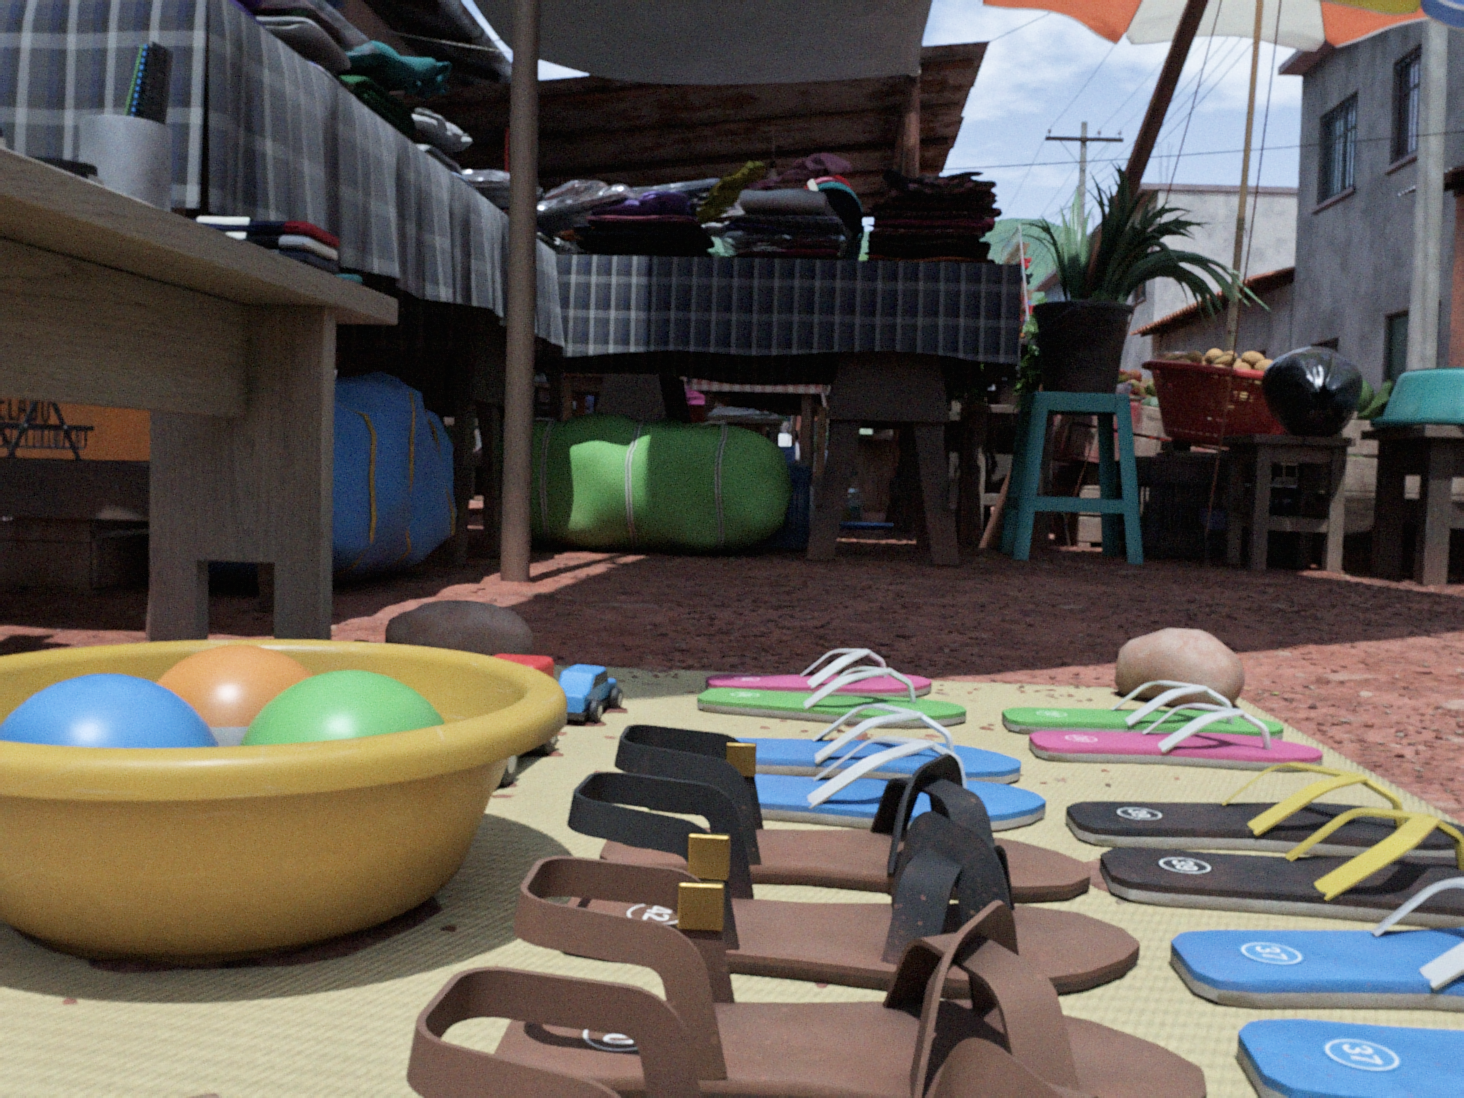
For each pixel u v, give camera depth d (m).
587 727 1.110
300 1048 0.486
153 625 1.284
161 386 1.098
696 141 8.529
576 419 3.397
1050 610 2.254
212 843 0.520
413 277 2.094
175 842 0.516
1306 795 0.784
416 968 0.570
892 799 0.760
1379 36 13.686
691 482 3.262
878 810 0.762
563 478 3.289
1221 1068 0.492
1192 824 0.798
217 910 0.535
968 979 0.509
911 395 3.238
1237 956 0.574
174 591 1.280
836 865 0.703
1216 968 0.559
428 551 2.453
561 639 1.671
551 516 3.298
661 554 3.351
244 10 1.630
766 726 1.137
